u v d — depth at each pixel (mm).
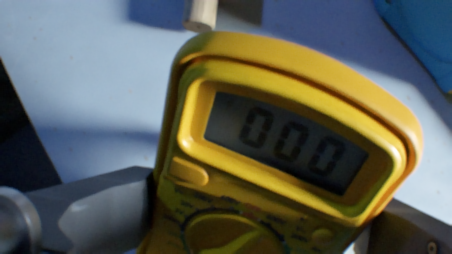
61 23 241
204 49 107
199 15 214
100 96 232
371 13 239
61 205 104
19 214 74
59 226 95
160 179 139
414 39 221
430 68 225
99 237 122
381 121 105
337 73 104
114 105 231
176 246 156
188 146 123
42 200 106
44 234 85
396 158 102
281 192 120
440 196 219
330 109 100
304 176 123
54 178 1101
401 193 220
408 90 230
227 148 123
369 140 101
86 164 225
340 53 234
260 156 124
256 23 238
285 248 137
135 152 226
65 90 233
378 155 107
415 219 121
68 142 228
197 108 117
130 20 240
